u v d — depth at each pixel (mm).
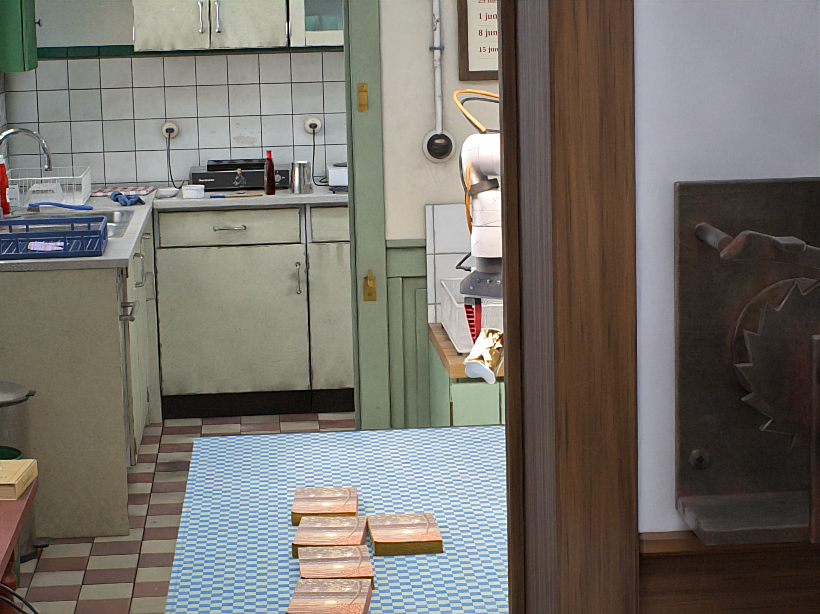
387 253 5367
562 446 1849
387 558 3211
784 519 1779
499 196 3489
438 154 5290
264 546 3296
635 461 1857
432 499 3565
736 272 1836
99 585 6099
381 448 3959
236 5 8335
